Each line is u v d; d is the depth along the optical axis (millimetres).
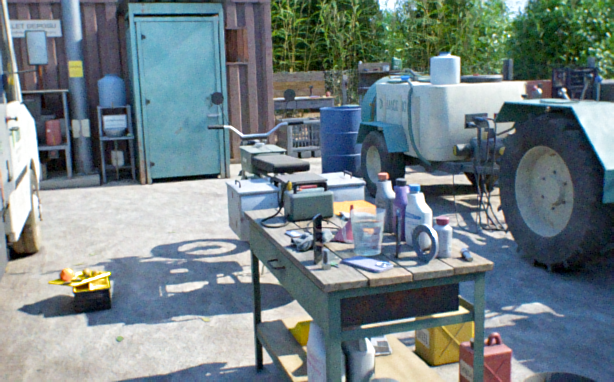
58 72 9310
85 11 9259
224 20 9873
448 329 3238
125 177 9250
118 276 4826
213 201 7411
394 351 2862
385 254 2370
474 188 7736
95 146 9597
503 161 4989
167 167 8663
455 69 6505
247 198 3961
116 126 8802
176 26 8410
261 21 10002
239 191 3959
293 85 12763
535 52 17497
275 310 4064
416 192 2431
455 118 6428
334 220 2906
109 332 3805
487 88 6478
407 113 6682
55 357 3495
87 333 3799
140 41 8308
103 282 4316
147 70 8393
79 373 3301
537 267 4749
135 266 5056
